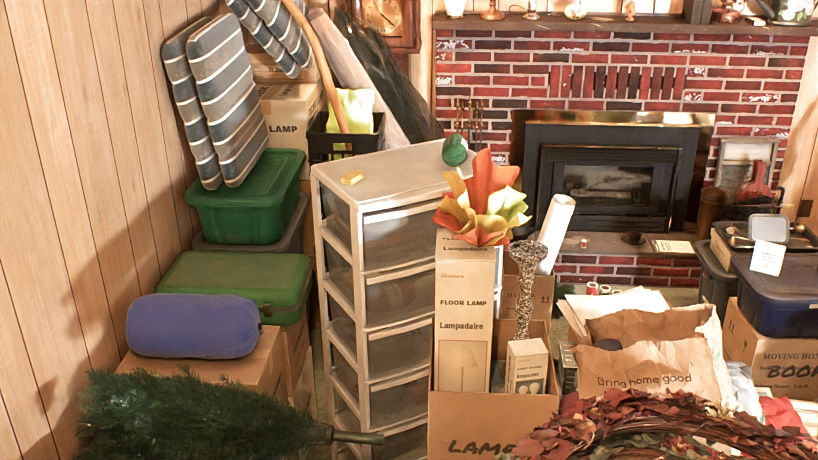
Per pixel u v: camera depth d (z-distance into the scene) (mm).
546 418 2077
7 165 1818
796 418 2109
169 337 2312
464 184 1998
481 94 4158
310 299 3835
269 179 3099
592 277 4274
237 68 3022
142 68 2579
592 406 1392
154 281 2739
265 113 3401
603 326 1768
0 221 1796
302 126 3414
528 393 2115
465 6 3930
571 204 2832
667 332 1708
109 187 2364
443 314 2136
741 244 3630
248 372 2355
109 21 2324
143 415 2043
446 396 2064
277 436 2079
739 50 3932
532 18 3877
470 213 1979
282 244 3009
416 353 2566
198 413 2015
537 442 1301
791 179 4343
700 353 1517
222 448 2051
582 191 4402
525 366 2069
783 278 3214
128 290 2522
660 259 4189
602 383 1636
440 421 2105
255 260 2839
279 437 2076
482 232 1991
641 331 1738
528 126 4195
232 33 3025
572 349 1641
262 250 2966
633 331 1746
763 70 3968
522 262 2134
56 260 2059
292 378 2778
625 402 1420
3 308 1817
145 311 2332
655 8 3973
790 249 3533
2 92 1787
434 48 4170
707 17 3752
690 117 4111
